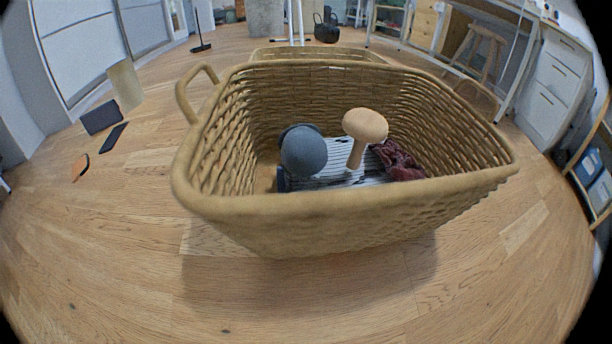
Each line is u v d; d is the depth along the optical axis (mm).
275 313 197
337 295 212
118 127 515
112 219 273
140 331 144
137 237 256
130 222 275
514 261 174
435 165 287
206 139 169
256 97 309
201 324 176
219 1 3791
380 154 267
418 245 251
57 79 465
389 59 1064
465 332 126
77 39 525
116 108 518
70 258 184
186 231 276
